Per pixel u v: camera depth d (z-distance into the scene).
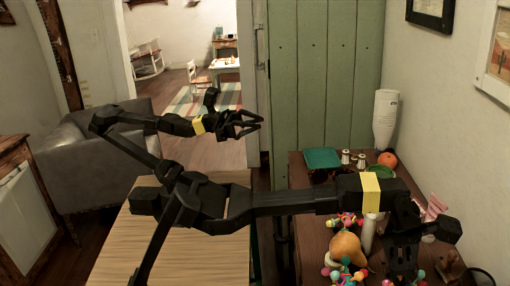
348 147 1.531
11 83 1.832
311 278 0.744
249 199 0.518
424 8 0.858
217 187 0.547
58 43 2.087
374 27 1.239
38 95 2.096
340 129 1.479
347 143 1.519
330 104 1.413
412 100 1.057
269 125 1.448
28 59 1.976
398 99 1.097
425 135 0.980
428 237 0.818
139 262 0.887
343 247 0.717
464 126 0.748
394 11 1.114
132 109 2.192
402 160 1.190
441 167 0.888
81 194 1.762
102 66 2.247
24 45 1.937
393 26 1.147
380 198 0.514
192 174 0.527
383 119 1.124
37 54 2.064
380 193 0.510
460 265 0.754
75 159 1.650
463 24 0.687
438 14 0.783
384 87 1.329
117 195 1.851
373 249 0.819
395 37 1.142
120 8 2.112
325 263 0.771
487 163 0.661
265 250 1.984
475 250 0.716
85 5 1.985
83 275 1.756
